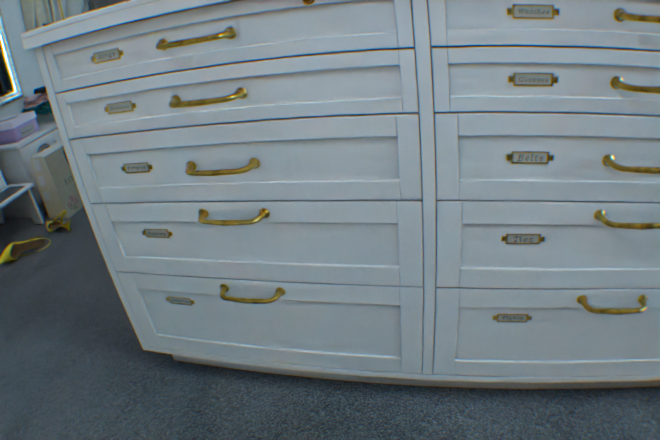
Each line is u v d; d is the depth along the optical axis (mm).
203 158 848
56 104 860
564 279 782
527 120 664
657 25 538
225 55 731
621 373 855
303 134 771
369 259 871
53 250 1948
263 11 680
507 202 740
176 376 1201
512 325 868
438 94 682
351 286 906
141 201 930
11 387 1196
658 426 817
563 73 618
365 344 984
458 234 792
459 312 882
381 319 938
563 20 580
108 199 951
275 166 821
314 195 824
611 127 630
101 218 984
